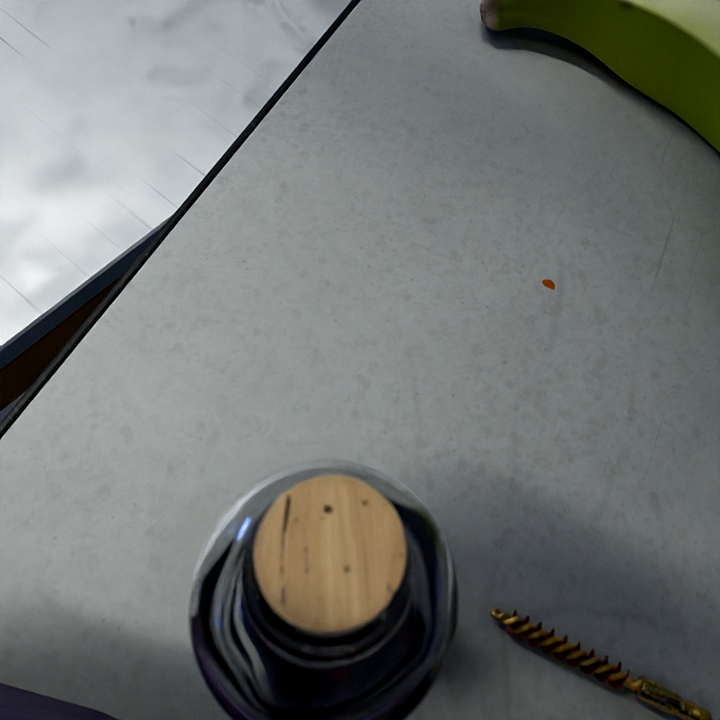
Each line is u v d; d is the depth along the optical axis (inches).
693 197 9.14
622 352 7.88
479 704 6.01
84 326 7.34
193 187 16.00
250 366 7.30
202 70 17.82
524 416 7.36
